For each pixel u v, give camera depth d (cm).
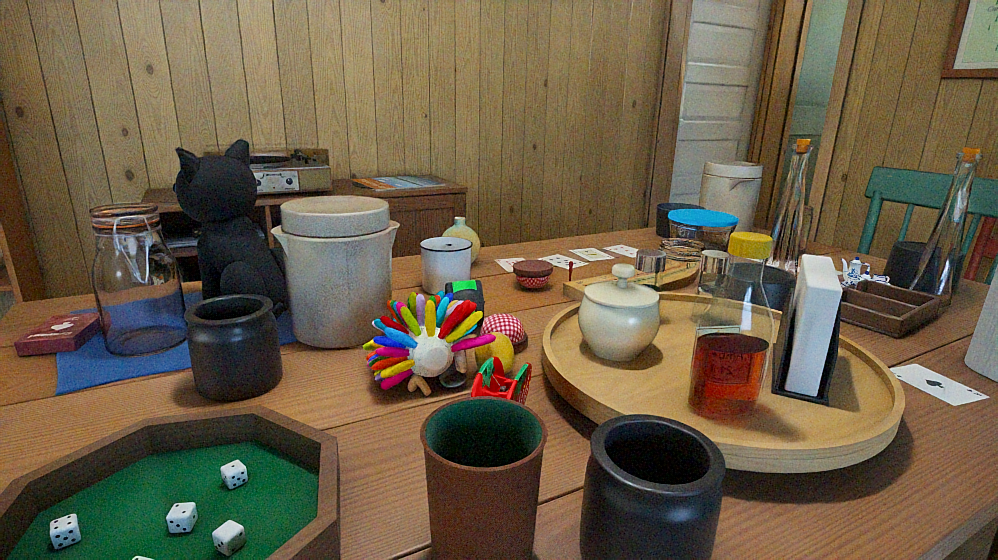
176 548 37.5
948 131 199.4
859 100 225.6
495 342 62.4
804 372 52.3
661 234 131.7
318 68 231.2
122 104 202.2
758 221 406.2
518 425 39.0
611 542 34.4
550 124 294.6
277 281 79.0
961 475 47.9
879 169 139.0
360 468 47.4
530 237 310.3
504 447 40.3
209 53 210.8
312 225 64.1
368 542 39.5
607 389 54.2
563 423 54.8
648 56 312.7
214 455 47.4
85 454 42.5
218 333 54.6
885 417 50.2
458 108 266.8
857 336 77.3
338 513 39.7
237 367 55.9
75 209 204.7
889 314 84.0
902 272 97.8
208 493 42.9
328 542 36.5
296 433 46.3
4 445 48.9
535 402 58.5
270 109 227.0
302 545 34.5
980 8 185.2
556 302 87.8
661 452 40.3
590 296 59.1
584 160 312.6
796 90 381.5
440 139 267.1
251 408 49.6
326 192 212.2
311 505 42.0
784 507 43.8
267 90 224.4
